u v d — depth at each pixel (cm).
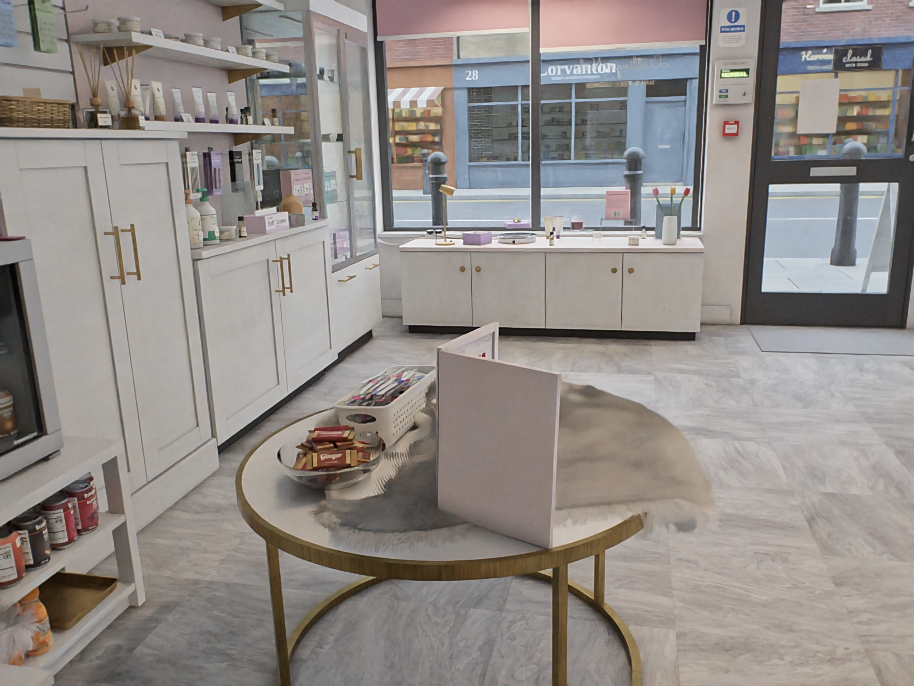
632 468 142.3
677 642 177.9
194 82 326.8
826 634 179.4
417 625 186.7
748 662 170.5
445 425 129.2
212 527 238.2
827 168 452.2
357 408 160.1
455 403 127.0
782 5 432.4
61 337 204.4
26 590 160.1
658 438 157.4
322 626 187.3
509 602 195.1
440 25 483.4
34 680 129.2
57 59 249.3
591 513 132.0
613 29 462.6
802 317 471.4
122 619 192.2
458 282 460.4
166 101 307.6
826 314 468.0
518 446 121.7
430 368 188.6
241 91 366.0
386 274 521.8
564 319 452.2
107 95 261.2
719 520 234.3
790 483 258.1
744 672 167.3
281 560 217.9
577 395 184.6
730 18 439.0
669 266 431.8
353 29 409.8
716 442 294.6
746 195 460.6
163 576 211.3
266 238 309.5
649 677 166.5
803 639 177.8
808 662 170.0
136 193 233.5
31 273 168.6
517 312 457.2
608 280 441.0
